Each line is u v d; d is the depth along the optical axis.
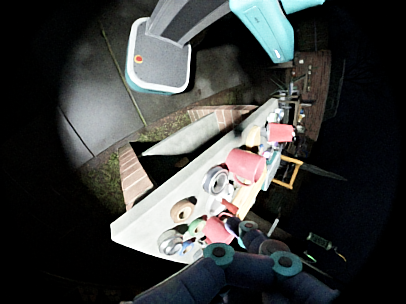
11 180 0.277
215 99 1.306
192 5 0.309
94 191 0.701
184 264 1.991
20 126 0.299
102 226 0.779
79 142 0.578
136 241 0.195
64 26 0.299
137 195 0.302
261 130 0.455
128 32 0.560
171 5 0.306
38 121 0.374
